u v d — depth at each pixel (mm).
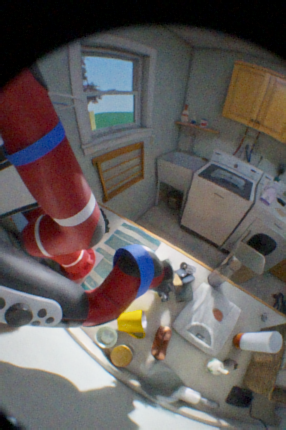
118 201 1508
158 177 1809
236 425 235
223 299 587
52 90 322
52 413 81
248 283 1649
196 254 1829
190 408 316
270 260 1383
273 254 1304
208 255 1838
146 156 1435
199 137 1544
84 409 133
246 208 1213
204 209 1544
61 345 291
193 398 336
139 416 194
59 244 306
